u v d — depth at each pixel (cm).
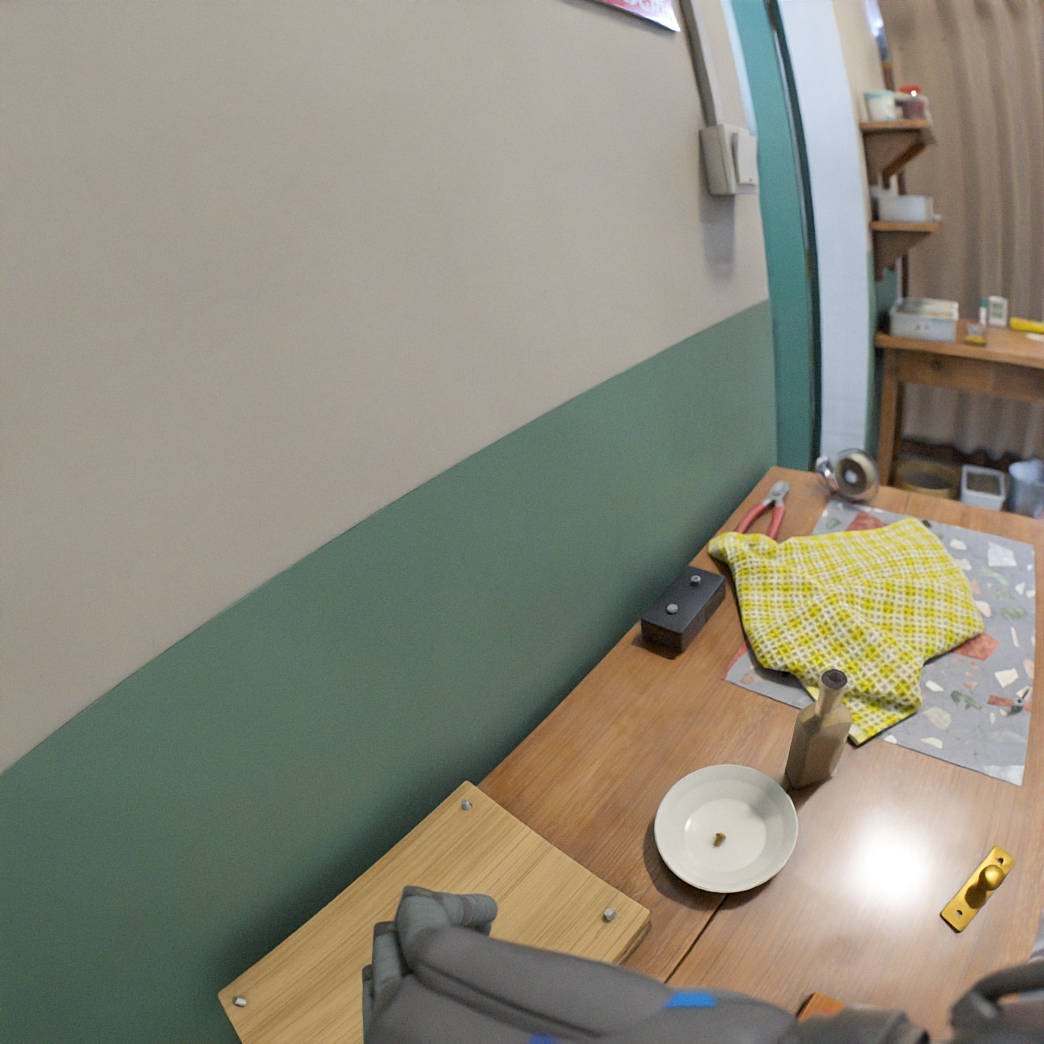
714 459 65.0
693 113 46.7
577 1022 7.8
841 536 59.2
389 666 34.2
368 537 31.0
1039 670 35.1
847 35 95.3
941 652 40.2
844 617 43.0
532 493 41.2
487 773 44.6
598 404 44.9
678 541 62.0
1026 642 38.1
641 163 42.2
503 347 35.9
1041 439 173.8
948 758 32.2
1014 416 178.9
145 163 16.1
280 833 29.3
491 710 43.2
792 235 133.1
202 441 22.4
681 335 53.3
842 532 59.6
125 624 20.8
